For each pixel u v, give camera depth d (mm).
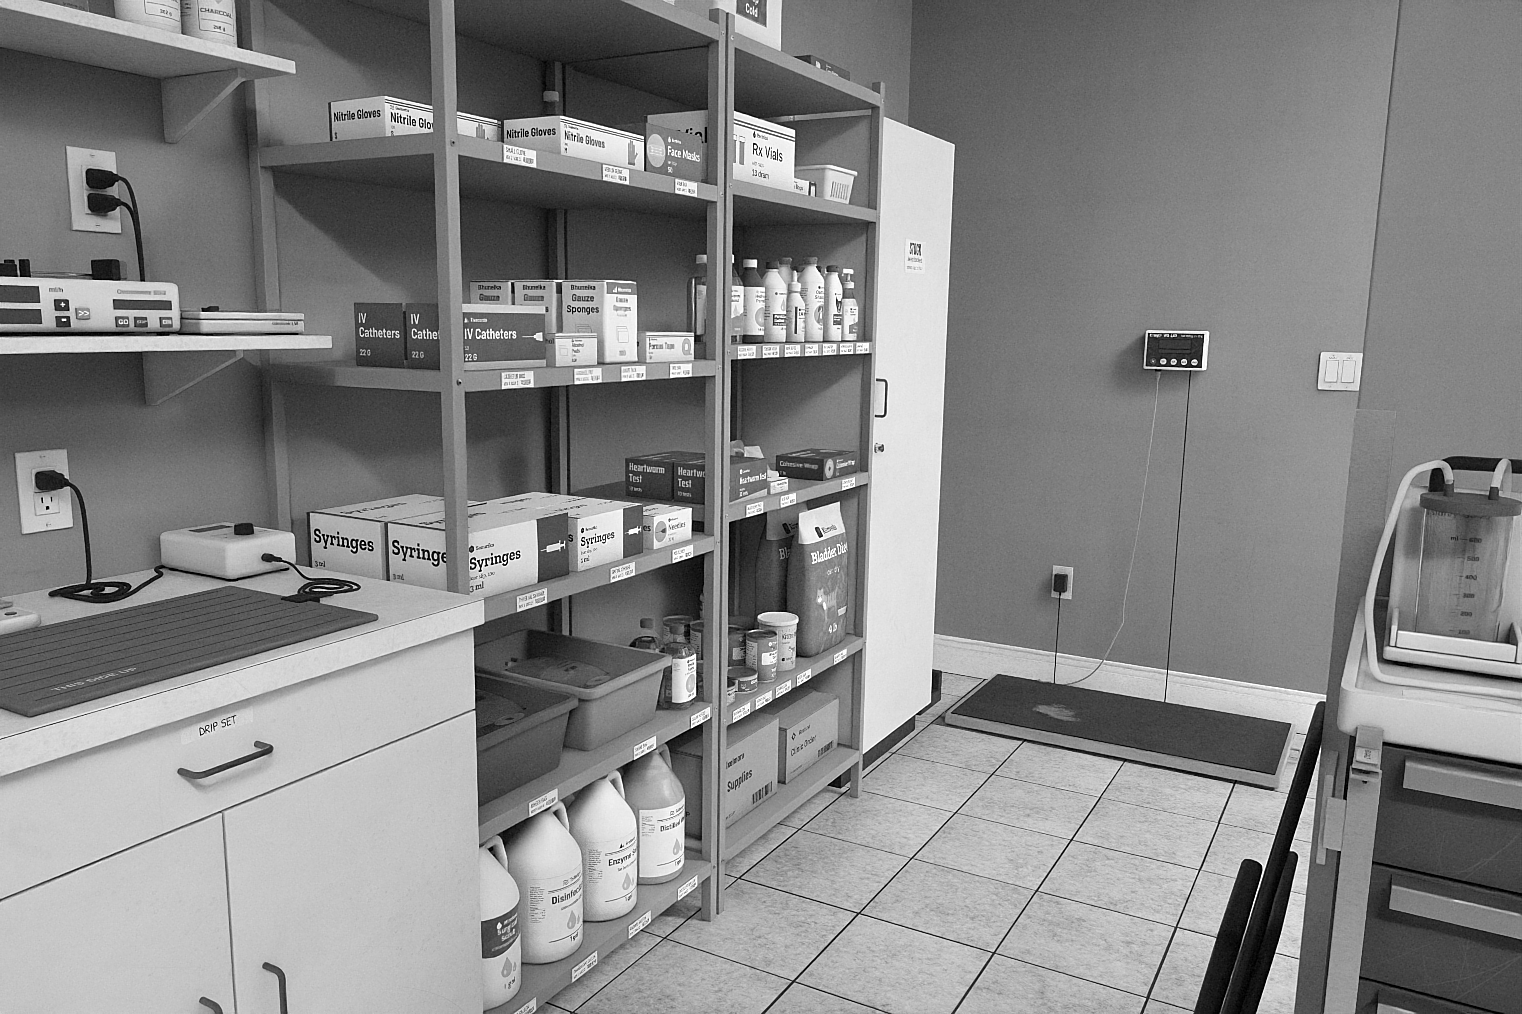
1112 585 3979
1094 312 3883
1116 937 2478
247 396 1890
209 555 1695
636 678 2209
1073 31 3793
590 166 1912
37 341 1336
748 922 2516
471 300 2168
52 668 1247
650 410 2895
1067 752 3540
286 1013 1373
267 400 1894
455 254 1664
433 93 1626
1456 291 1426
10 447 1577
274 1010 1399
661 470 2498
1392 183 1444
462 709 1635
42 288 1388
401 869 1561
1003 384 4073
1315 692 3702
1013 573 4150
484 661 2379
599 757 2124
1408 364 1463
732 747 2637
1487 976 1067
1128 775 3367
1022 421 4057
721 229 2281
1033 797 3201
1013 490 4108
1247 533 3738
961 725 3715
